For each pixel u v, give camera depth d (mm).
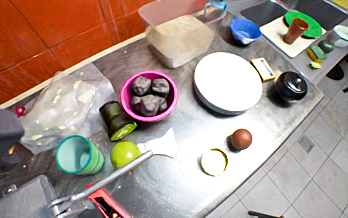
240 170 462
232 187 439
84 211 395
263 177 1292
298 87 497
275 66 649
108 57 628
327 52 691
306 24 628
